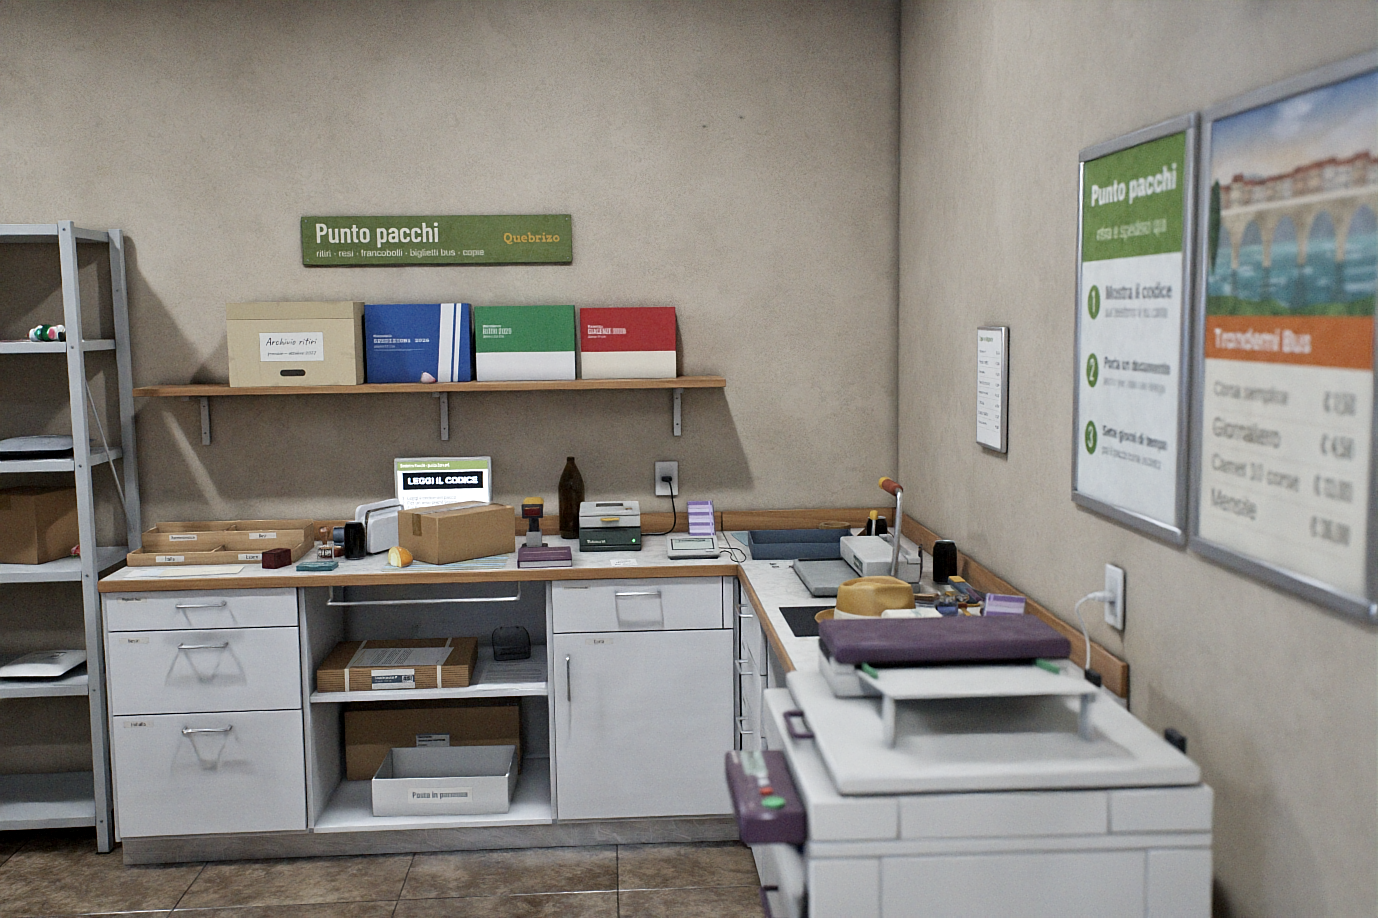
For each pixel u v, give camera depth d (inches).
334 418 177.79
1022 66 125.29
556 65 174.29
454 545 160.95
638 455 180.51
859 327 180.19
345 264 175.15
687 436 180.58
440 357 172.69
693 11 174.46
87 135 172.19
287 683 156.67
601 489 180.75
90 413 176.04
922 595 135.21
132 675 155.60
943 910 77.86
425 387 168.10
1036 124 121.51
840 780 76.91
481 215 175.34
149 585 154.20
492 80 174.07
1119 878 78.21
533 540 169.82
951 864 77.58
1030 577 125.64
